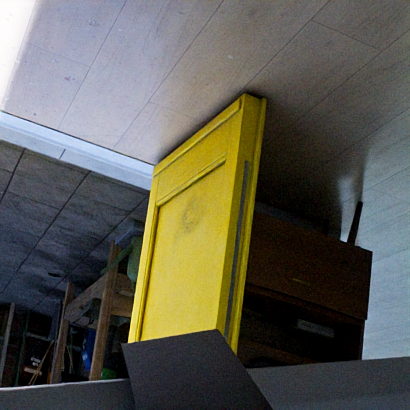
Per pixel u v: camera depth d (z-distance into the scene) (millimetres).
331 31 2414
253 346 3176
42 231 4863
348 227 3822
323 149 3132
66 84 3062
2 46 2892
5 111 3394
